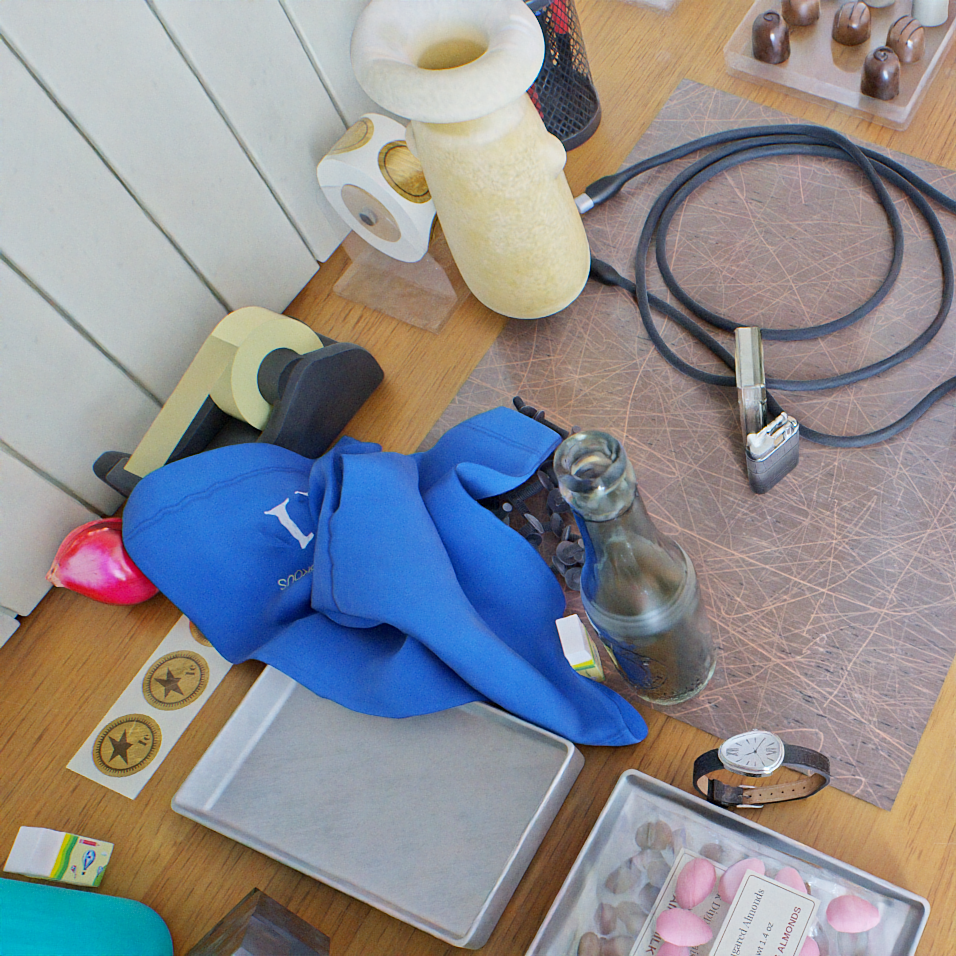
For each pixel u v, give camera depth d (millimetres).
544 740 457
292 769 454
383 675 434
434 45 434
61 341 443
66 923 362
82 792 450
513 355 552
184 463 449
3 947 330
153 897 433
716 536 512
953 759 472
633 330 562
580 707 464
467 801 451
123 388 481
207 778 438
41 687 468
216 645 473
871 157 615
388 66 402
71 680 470
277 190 522
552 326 561
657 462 528
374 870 438
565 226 502
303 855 439
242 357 467
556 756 461
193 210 480
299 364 484
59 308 442
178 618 485
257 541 460
